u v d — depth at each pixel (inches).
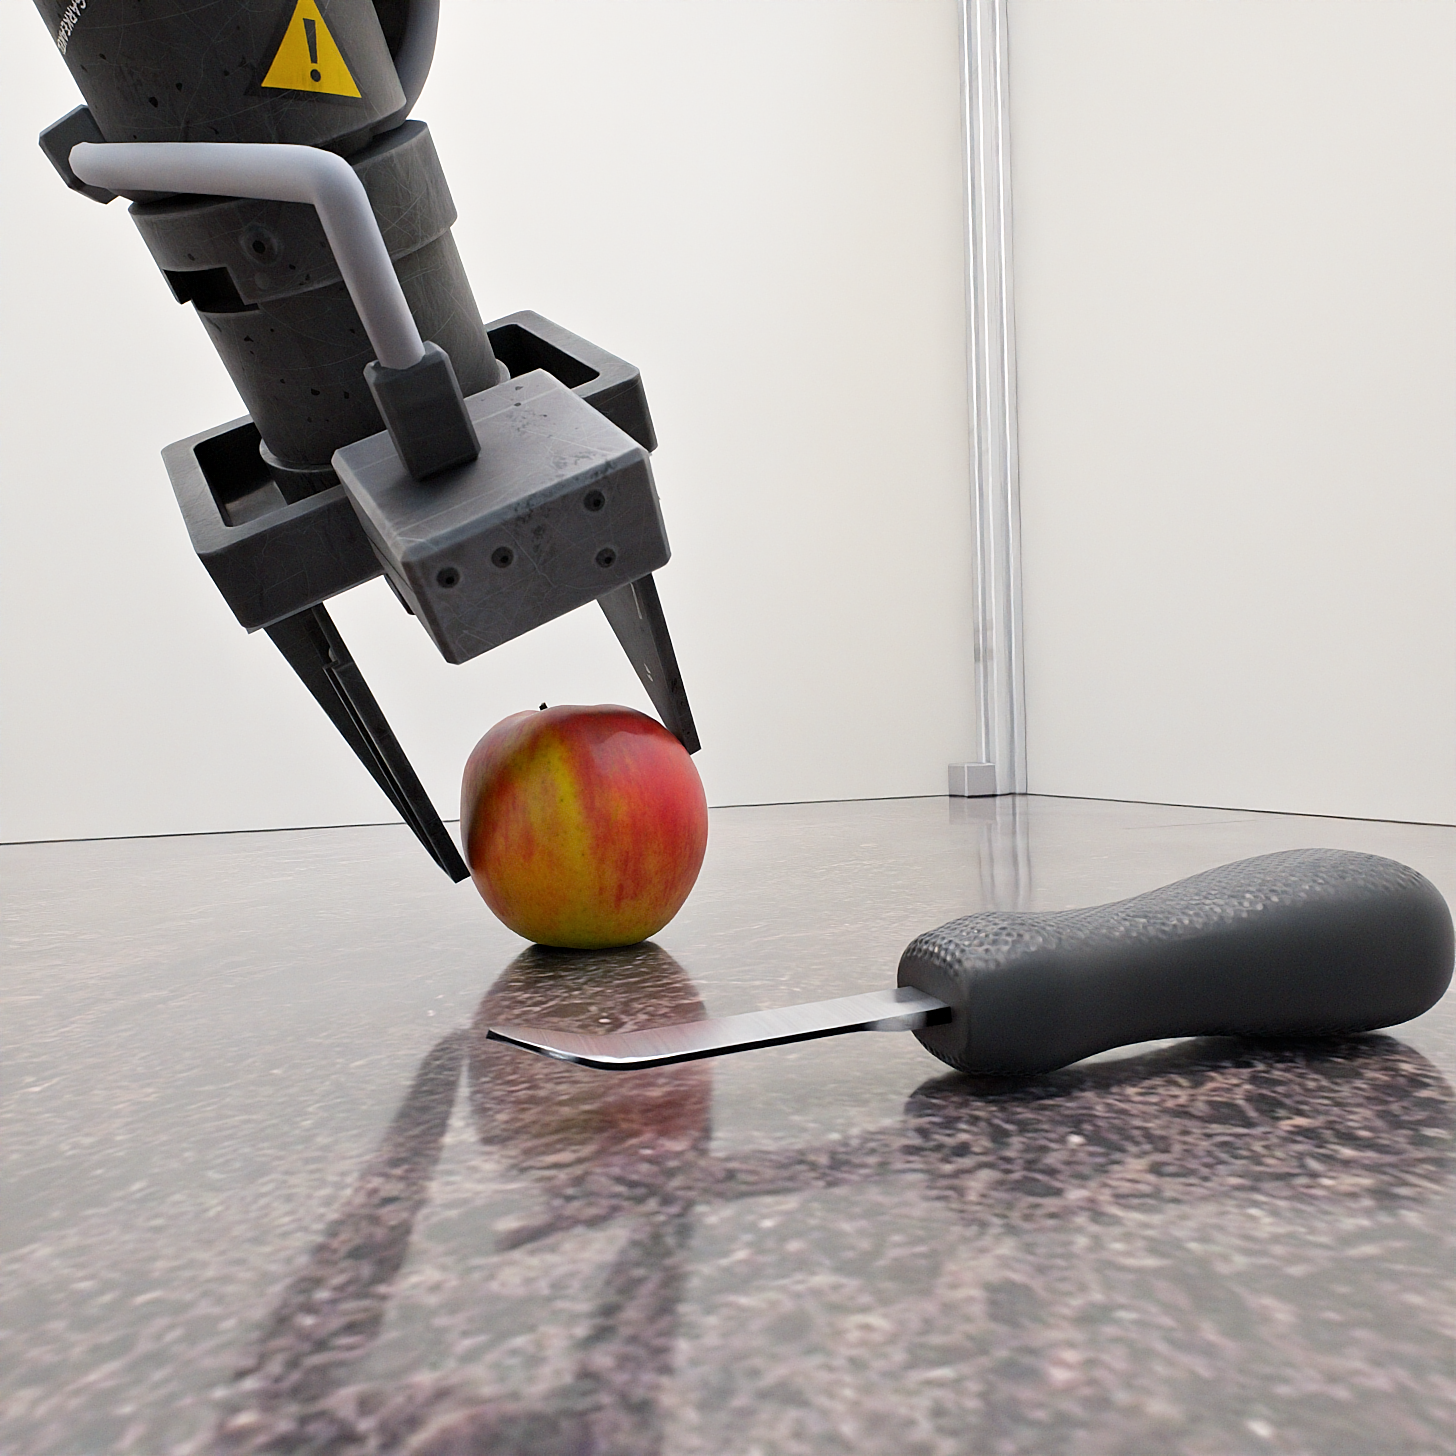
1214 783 26.07
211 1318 3.95
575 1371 3.56
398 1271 4.26
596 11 29.58
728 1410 3.34
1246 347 24.90
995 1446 3.14
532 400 6.86
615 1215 4.71
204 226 7.20
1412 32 20.94
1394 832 19.64
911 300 33.26
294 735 26.36
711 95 30.83
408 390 5.91
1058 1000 6.08
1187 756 26.89
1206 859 16.42
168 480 25.41
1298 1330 3.70
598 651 29.30
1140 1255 4.25
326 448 8.42
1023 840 19.77
